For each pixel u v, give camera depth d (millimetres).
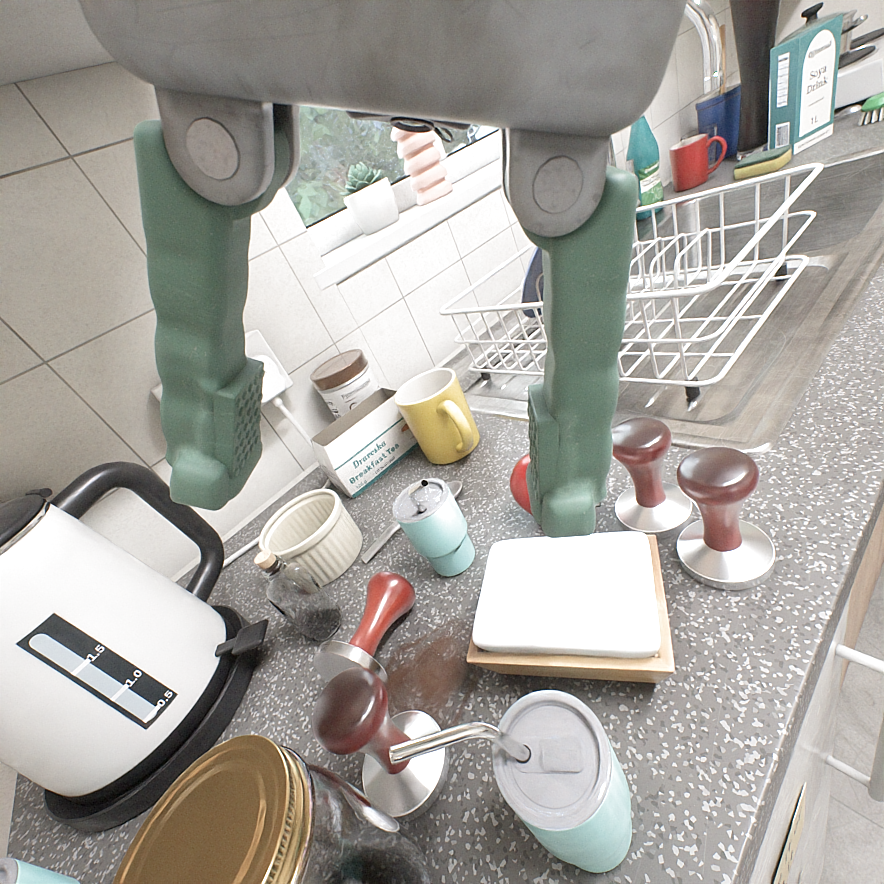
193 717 359
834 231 873
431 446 536
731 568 294
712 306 606
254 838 158
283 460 660
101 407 511
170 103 78
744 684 253
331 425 592
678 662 274
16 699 294
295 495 646
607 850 190
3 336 453
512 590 330
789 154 933
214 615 418
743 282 581
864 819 810
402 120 113
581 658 262
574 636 289
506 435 550
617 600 298
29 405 474
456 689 317
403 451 601
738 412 420
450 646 346
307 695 364
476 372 733
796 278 578
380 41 63
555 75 65
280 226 600
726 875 202
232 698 377
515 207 86
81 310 486
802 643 257
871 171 800
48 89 446
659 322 587
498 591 320
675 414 462
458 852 244
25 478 482
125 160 489
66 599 308
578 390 112
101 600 325
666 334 591
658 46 64
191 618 384
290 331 633
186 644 367
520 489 387
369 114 106
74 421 499
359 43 64
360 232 862
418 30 62
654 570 288
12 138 436
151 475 412
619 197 86
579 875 219
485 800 258
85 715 314
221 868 155
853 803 828
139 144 84
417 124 117
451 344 827
